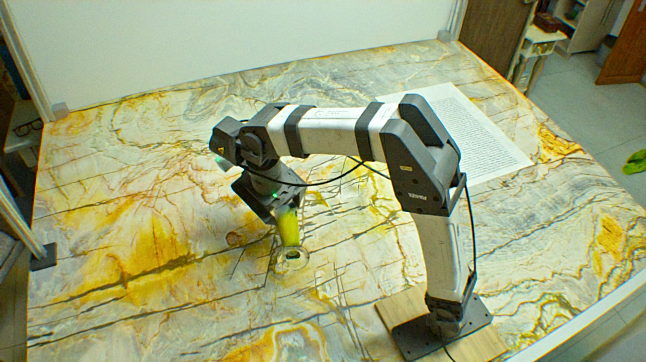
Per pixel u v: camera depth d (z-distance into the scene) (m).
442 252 0.557
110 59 1.108
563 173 1.044
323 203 0.944
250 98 1.215
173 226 0.881
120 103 1.185
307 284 0.798
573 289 0.796
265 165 0.635
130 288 0.771
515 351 0.705
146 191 0.948
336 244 0.867
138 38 1.101
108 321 0.719
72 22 0.986
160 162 1.016
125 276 0.789
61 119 1.128
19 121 1.375
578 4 2.845
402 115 0.493
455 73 1.365
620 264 0.839
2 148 1.761
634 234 0.901
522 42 1.989
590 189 1.005
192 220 0.895
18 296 1.466
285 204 0.745
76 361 0.659
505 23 1.830
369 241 0.875
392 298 0.770
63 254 0.813
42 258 0.789
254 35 1.245
